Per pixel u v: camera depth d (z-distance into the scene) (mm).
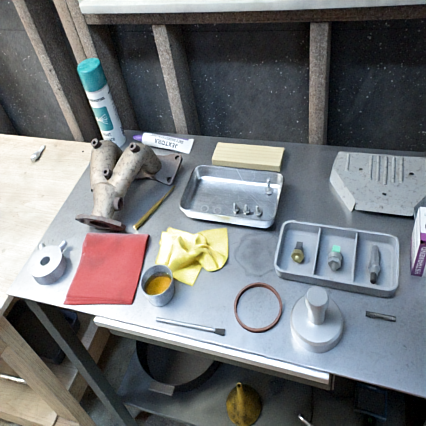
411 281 832
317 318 760
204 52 1169
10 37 1355
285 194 1029
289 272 854
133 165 1030
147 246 1001
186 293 901
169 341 859
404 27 970
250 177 1049
